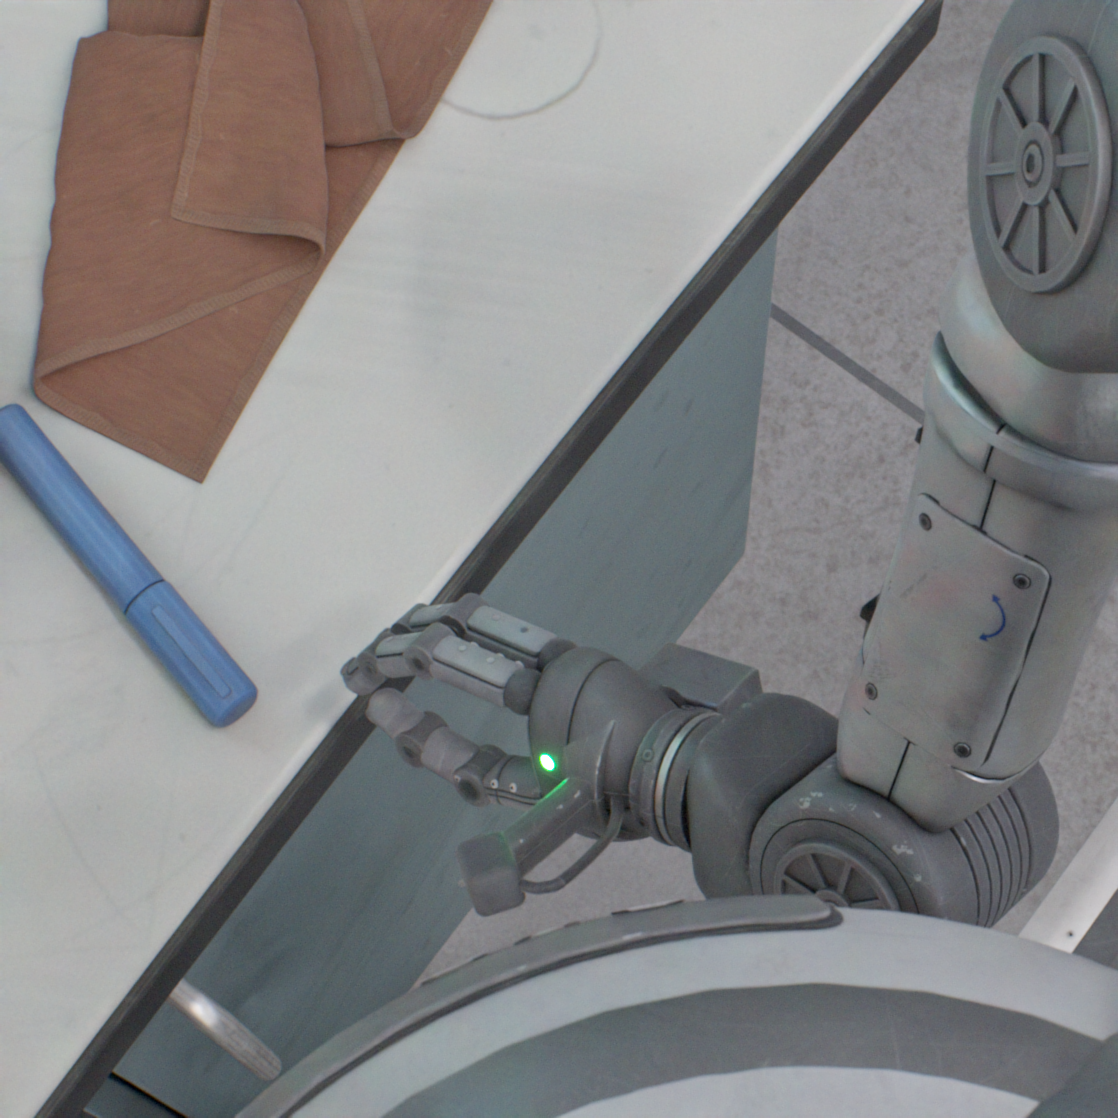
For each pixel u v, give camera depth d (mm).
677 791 758
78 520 869
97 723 872
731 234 940
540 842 755
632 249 932
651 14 954
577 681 771
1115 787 1694
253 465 898
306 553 894
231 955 1086
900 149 1776
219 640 883
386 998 1451
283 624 887
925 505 670
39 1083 842
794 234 1753
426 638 790
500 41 945
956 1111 405
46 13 927
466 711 1197
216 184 914
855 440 1725
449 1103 406
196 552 889
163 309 904
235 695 862
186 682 864
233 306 909
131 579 867
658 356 941
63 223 900
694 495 1345
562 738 771
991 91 602
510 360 918
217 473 896
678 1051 408
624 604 1362
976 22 1804
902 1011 418
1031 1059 415
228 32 910
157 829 866
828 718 772
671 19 954
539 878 1637
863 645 710
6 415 874
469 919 1625
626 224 934
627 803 774
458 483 906
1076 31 569
